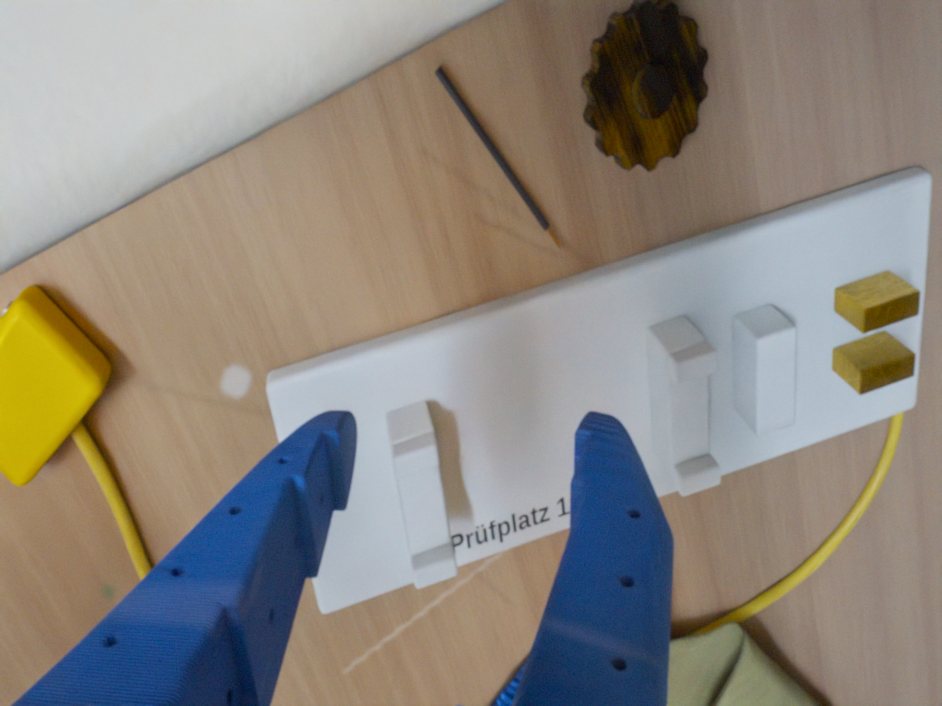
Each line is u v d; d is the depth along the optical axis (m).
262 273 0.199
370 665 0.246
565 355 0.215
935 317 0.246
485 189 0.204
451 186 0.202
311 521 0.109
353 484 0.215
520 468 0.224
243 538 0.097
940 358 0.251
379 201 0.199
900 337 0.235
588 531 0.094
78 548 0.214
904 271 0.228
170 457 0.210
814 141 0.218
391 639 0.244
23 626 0.218
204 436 0.210
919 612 0.287
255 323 0.203
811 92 0.213
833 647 0.284
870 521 0.268
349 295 0.206
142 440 0.207
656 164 0.211
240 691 0.094
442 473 0.219
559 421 0.221
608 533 0.094
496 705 0.251
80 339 0.191
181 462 0.212
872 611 0.282
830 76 0.213
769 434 0.237
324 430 0.115
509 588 0.247
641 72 0.193
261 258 0.198
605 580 0.088
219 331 0.202
